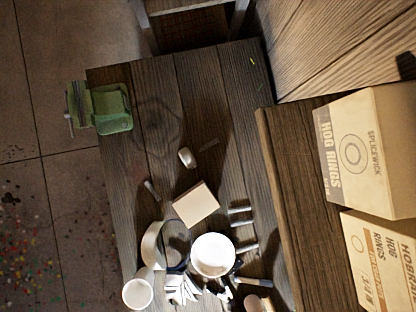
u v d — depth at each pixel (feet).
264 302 2.520
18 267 5.431
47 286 5.417
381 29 1.221
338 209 0.979
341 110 0.800
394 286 0.749
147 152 2.643
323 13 1.637
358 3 1.325
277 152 0.987
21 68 5.598
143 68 2.677
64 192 5.494
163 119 2.657
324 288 0.967
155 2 2.772
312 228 0.976
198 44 3.957
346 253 0.972
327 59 1.692
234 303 2.541
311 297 0.966
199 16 3.974
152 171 2.636
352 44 1.429
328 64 1.706
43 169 5.540
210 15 3.951
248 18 3.168
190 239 2.607
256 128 2.655
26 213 5.476
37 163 5.518
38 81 5.587
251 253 2.607
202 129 2.655
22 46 5.617
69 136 5.542
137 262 2.601
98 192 5.496
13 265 5.433
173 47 3.950
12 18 5.641
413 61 1.085
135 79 2.673
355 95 0.724
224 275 2.598
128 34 5.632
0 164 5.555
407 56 1.108
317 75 1.857
